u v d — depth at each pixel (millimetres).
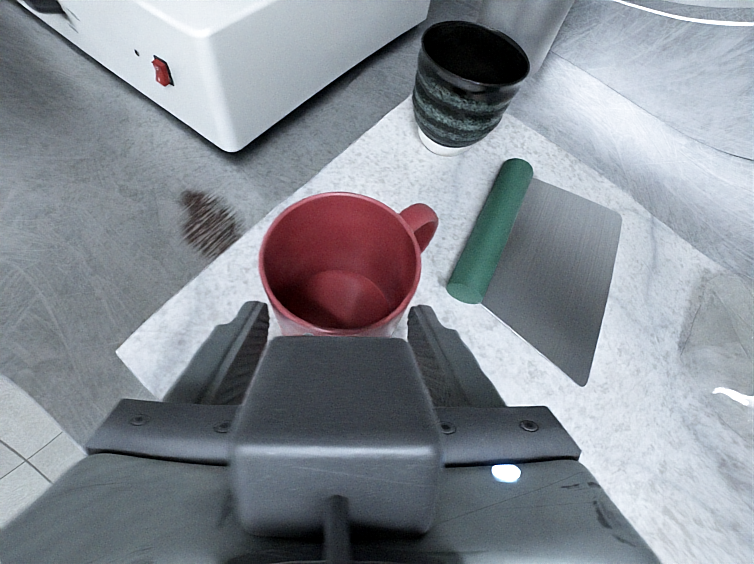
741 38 388
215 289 278
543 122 423
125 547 54
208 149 360
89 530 56
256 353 174
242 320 167
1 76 375
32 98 369
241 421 56
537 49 413
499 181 319
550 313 289
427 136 331
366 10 361
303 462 53
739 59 395
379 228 225
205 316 269
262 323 183
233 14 247
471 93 268
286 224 206
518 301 287
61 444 991
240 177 350
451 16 499
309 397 62
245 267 288
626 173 406
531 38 398
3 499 946
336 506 53
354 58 403
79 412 252
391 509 57
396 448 54
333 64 380
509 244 305
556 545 58
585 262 314
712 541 239
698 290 322
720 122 428
